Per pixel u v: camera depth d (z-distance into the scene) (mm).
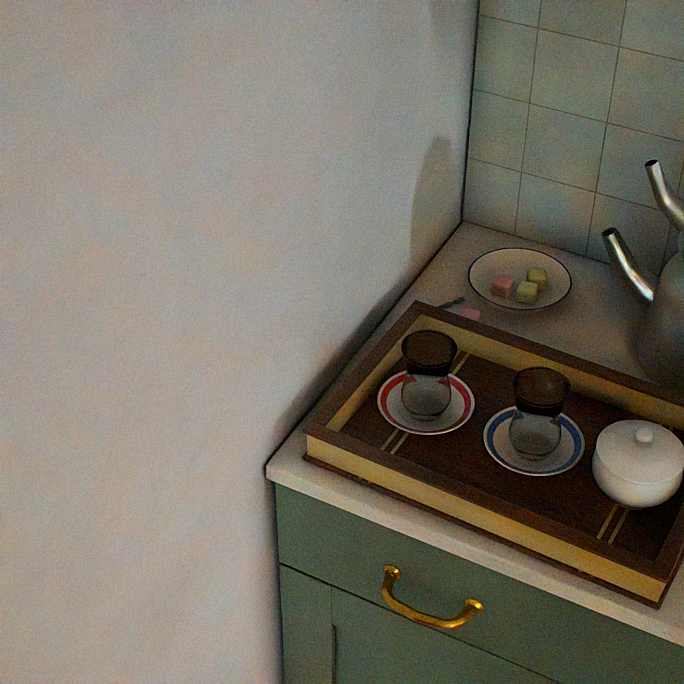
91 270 912
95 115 857
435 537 1244
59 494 968
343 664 1490
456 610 1305
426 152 1472
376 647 1434
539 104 1507
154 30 889
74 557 1020
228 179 1056
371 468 1272
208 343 1117
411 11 1299
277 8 1040
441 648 1359
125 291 963
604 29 1409
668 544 1171
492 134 1565
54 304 883
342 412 1333
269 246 1168
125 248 944
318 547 1360
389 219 1431
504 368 1426
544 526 1188
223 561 1304
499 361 1428
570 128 1505
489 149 1580
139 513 1099
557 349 1462
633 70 1421
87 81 837
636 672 1222
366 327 1474
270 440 1317
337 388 1406
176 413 1104
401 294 1550
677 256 1390
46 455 934
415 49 1342
